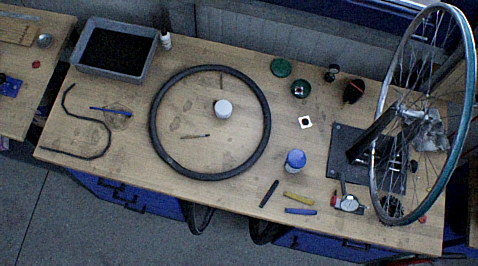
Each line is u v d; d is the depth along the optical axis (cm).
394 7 122.0
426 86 152.2
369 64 173.2
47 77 157.7
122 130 147.0
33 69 158.7
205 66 154.9
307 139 146.9
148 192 157.8
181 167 139.5
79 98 151.7
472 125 193.9
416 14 121.5
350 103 151.7
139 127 147.6
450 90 145.0
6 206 221.7
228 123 148.8
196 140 146.0
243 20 168.8
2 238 214.5
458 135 76.8
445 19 117.3
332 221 135.5
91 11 190.0
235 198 138.2
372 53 165.5
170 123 148.4
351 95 150.6
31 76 157.4
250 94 153.5
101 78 155.1
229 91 153.8
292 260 213.9
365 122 149.9
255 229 199.6
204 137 146.5
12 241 214.1
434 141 145.2
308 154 144.7
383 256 167.4
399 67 168.7
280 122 149.3
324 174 141.9
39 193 225.3
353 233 133.9
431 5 102.2
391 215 133.6
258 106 151.6
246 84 155.1
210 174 138.8
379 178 140.3
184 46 161.2
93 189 190.6
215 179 138.5
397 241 132.8
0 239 214.2
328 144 146.3
